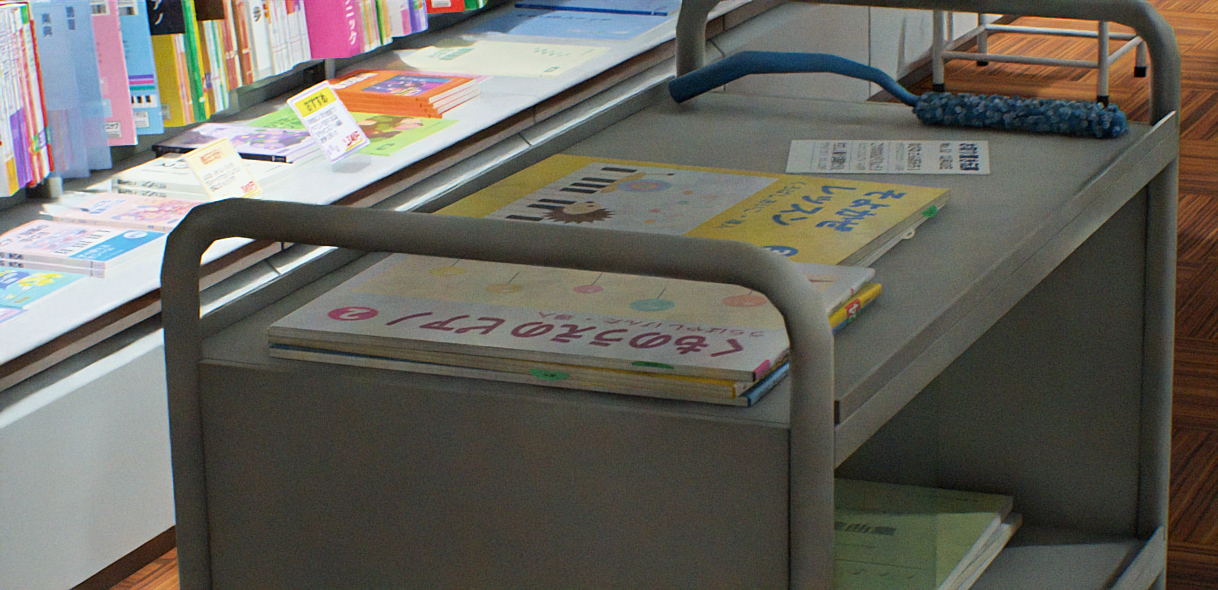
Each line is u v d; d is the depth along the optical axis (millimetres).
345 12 4800
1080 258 2462
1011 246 2066
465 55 5171
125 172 4335
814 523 1709
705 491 1738
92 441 3791
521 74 5022
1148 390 2460
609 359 1772
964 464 2549
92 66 4086
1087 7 2397
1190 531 4000
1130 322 2459
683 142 2379
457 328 1836
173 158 4409
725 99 2524
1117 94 6558
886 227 2067
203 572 1887
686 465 1739
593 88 5088
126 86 4247
